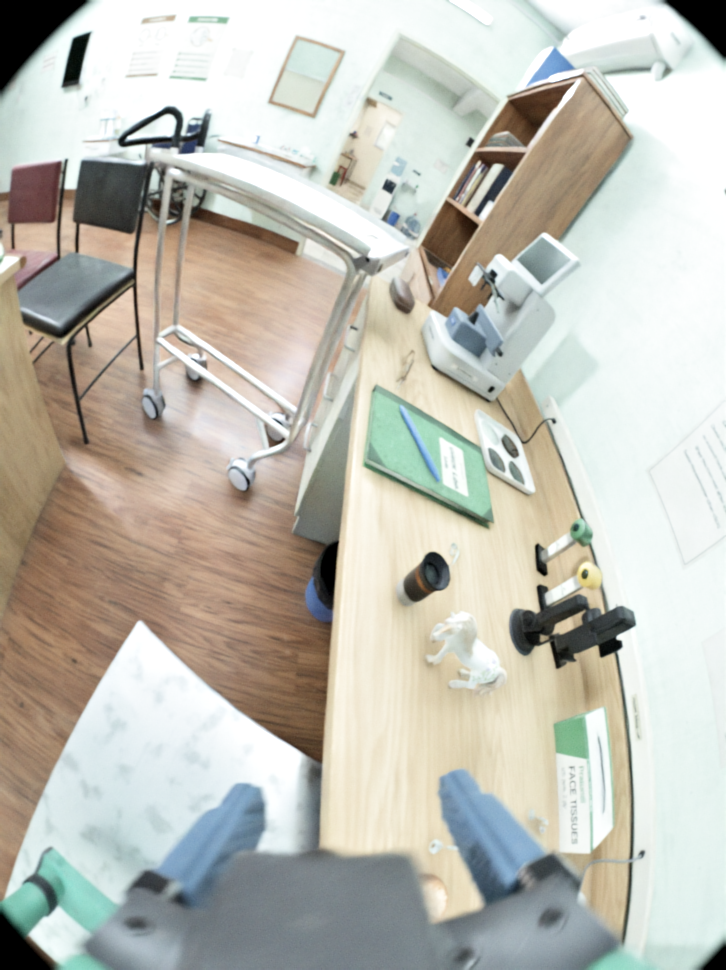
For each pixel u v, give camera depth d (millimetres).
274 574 1080
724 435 314
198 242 1867
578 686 474
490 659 311
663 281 446
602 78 332
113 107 878
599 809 283
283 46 993
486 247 902
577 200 691
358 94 1388
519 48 882
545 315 612
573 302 761
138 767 197
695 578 342
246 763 261
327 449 865
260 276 1986
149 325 1272
